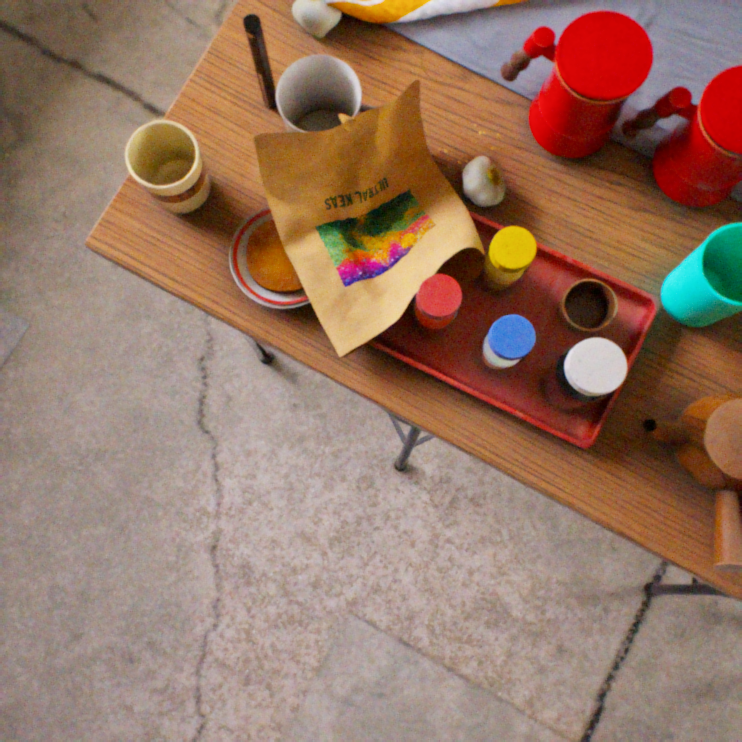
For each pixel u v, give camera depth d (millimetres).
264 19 803
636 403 738
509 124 784
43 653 1375
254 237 743
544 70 790
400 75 793
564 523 1409
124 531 1408
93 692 1364
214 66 795
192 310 1475
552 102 712
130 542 1405
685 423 690
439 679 1366
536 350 741
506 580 1393
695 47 793
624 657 1371
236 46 798
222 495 1418
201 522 1411
